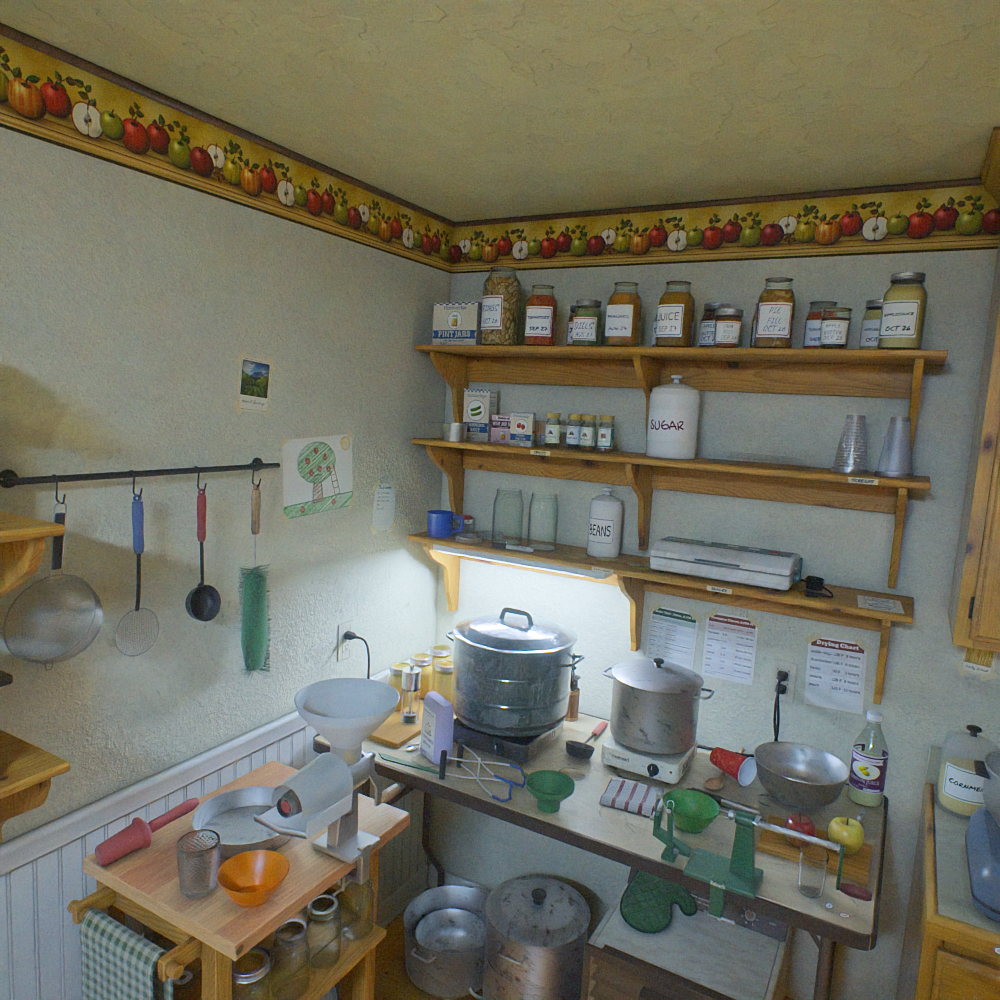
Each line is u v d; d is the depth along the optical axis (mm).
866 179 1855
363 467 2270
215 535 1811
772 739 2167
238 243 1775
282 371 1941
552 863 2572
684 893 1973
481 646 2022
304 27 1237
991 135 1522
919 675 1964
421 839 2794
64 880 1561
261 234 1832
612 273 2281
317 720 1512
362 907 1813
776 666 2138
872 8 1089
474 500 2598
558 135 1667
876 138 1585
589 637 2427
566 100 1474
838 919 1487
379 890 2588
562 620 2470
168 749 1761
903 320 1726
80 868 1590
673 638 2287
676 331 1989
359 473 2256
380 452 2334
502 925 2061
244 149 1760
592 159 1815
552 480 2443
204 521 1693
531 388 2451
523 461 2468
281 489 1984
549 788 1878
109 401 1537
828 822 1844
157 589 1686
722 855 1682
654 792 1929
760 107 1458
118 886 1496
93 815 1589
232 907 1429
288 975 1623
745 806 1876
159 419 1643
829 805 1926
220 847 1566
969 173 1771
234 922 1389
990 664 1883
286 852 1609
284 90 1499
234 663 1909
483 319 2275
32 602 1446
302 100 1546
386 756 2056
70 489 1486
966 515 1720
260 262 1839
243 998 1555
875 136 1574
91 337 1489
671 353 1977
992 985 1388
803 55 1241
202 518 1688
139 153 1534
